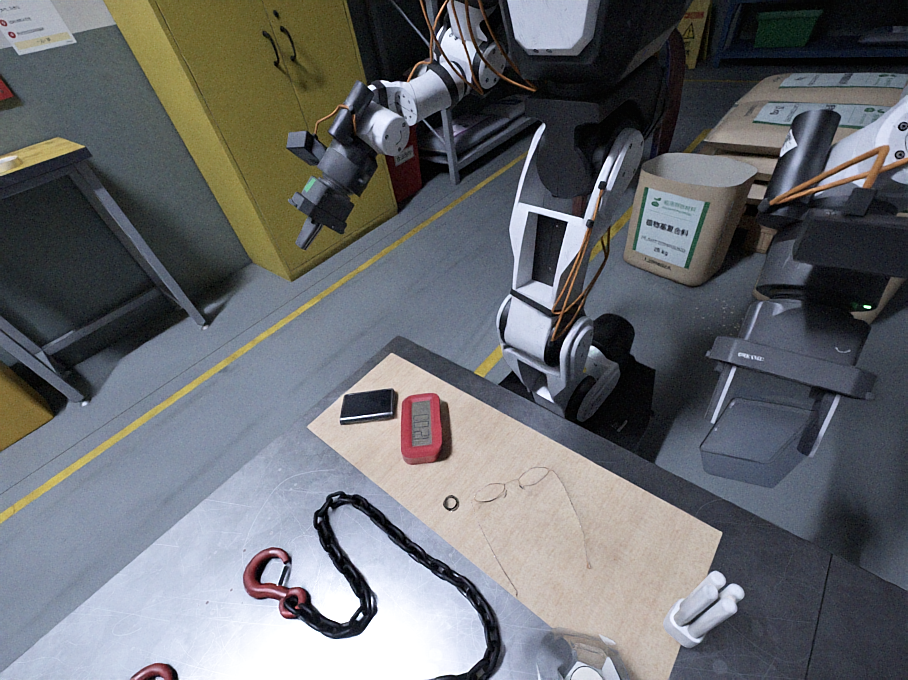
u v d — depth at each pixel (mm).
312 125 2083
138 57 1790
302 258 2327
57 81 1669
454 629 517
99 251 1977
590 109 581
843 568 503
